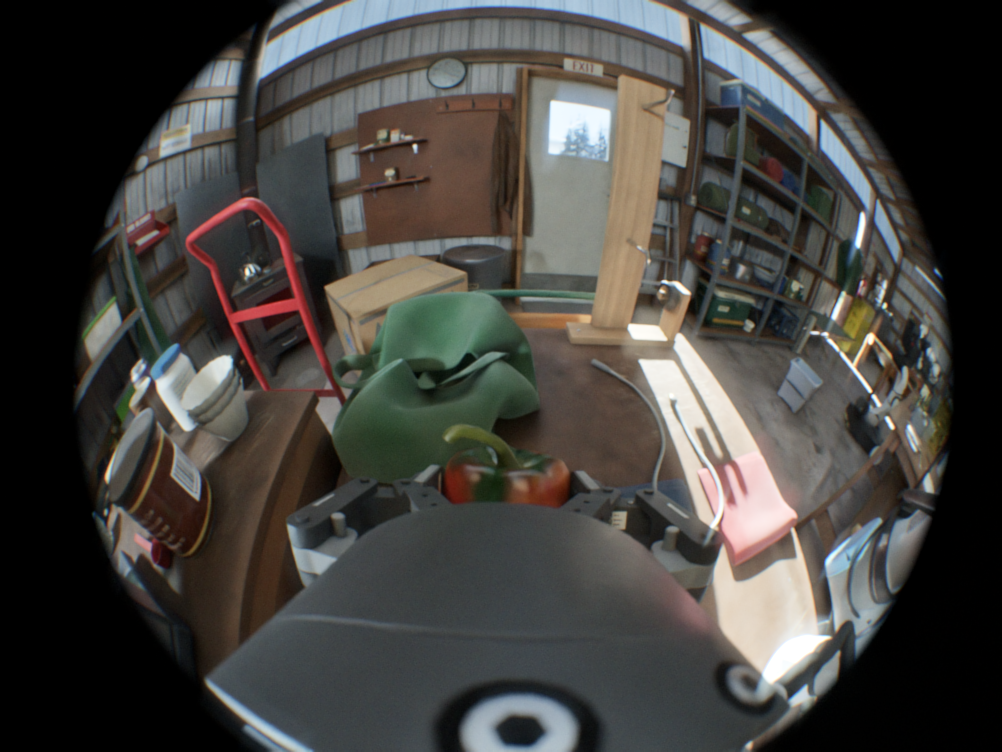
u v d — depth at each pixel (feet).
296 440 0.900
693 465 1.199
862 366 7.489
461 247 6.245
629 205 1.398
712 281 5.763
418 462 0.999
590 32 2.752
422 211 6.240
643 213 1.425
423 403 1.306
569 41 3.055
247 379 5.188
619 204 1.398
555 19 2.440
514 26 2.722
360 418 0.985
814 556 2.186
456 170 5.588
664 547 0.241
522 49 3.272
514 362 1.634
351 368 1.660
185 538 0.341
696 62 2.492
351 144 4.714
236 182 3.499
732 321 6.847
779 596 0.578
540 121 4.842
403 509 0.322
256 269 4.078
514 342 1.518
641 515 0.351
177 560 0.304
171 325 2.871
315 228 5.670
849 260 4.254
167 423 0.733
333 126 4.206
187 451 0.685
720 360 6.410
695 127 4.095
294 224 5.422
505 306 7.860
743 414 4.933
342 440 0.997
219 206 3.252
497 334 1.417
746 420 4.799
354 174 5.345
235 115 2.111
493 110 4.533
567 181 5.976
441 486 0.512
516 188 6.072
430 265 4.888
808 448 4.025
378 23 1.911
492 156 5.236
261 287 4.217
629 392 1.586
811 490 3.226
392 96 3.981
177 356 0.658
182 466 0.438
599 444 1.314
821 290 7.647
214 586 0.340
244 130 2.101
